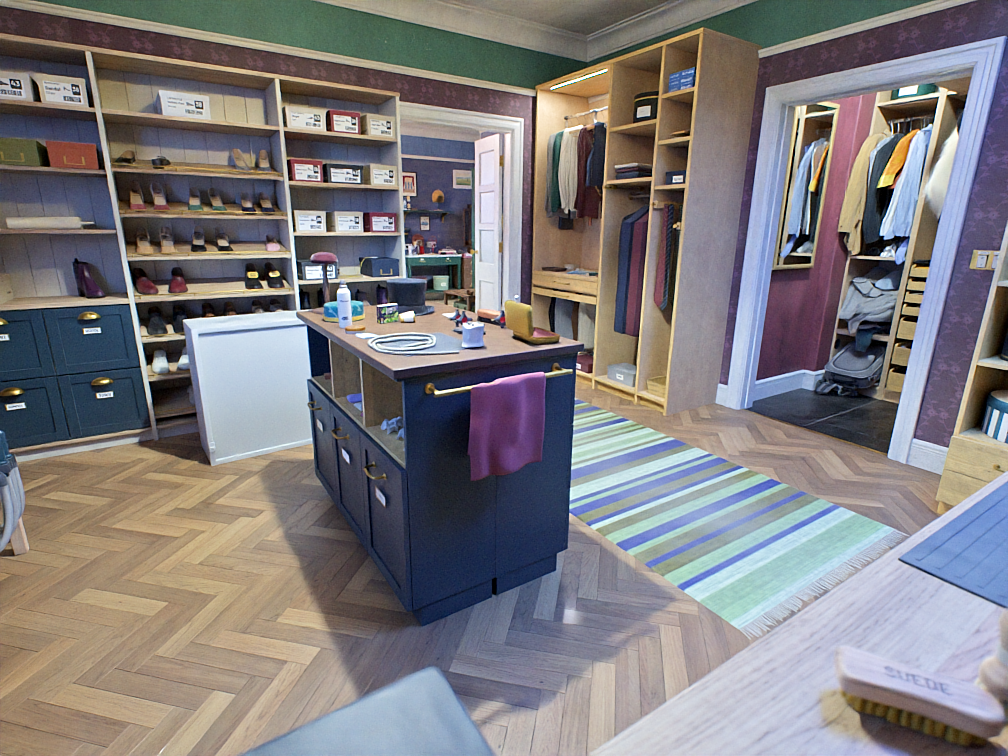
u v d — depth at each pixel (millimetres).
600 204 4686
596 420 3659
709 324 3810
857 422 3691
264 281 3582
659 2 3825
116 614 1809
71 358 2944
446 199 9297
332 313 2165
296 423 3168
